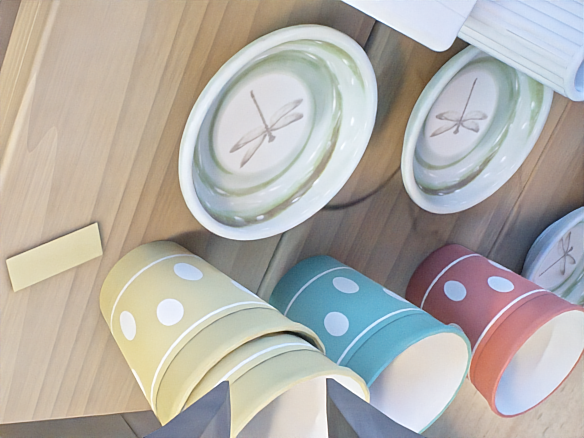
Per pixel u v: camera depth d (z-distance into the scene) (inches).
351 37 16.78
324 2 16.02
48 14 13.48
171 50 14.87
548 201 23.25
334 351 17.64
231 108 15.62
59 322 16.66
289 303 18.85
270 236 18.43
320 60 15.96
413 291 21.67
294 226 18.65
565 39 13.45
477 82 18.68
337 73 16.25
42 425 24.08
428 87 17.52
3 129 14.40
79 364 17.48
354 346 17.36
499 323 19.69
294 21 15.89
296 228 18.71
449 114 18.73
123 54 14.43
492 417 29.95
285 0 15.55
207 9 14.82
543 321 19.22
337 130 16.98
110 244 16.34
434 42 13.15
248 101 15.74
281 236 18.75
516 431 29.29
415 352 19.23
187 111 15.69
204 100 14.49
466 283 20.68
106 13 13.90
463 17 13.17
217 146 15.89
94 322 17.12
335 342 17.69
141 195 16.13
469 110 19.00
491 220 22.31
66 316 16.67
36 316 16.30
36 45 13.70
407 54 17.78
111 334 17.51
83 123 14.71
